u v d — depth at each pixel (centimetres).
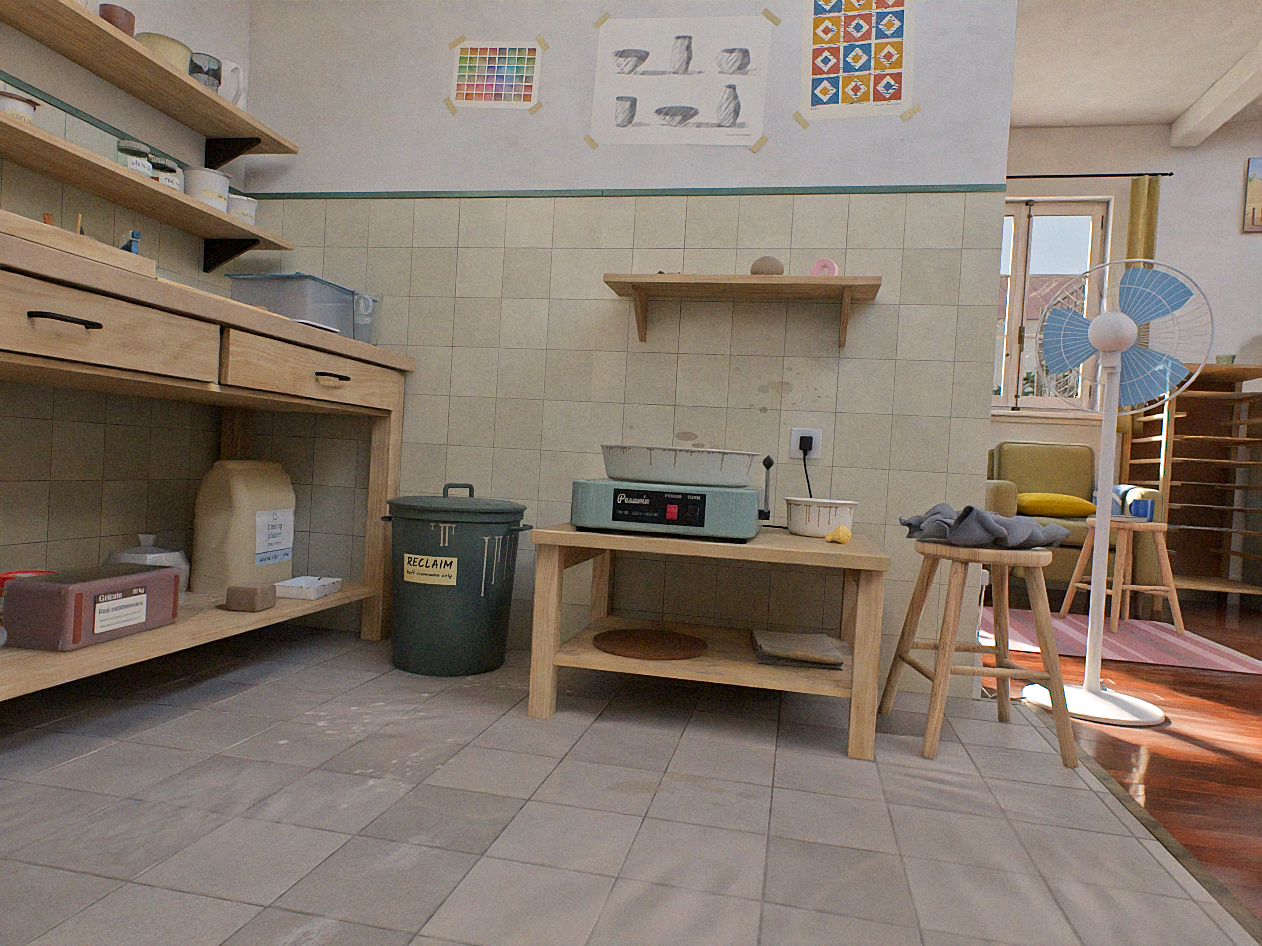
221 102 216.6
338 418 251.3
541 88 238.3
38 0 170.3
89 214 204.0
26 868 105.3
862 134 219.9
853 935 100.7
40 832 115.0
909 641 191.1
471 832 121.9
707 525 167.7
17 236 120.7
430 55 245.3
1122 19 352.7
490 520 205.9
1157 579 372.0
